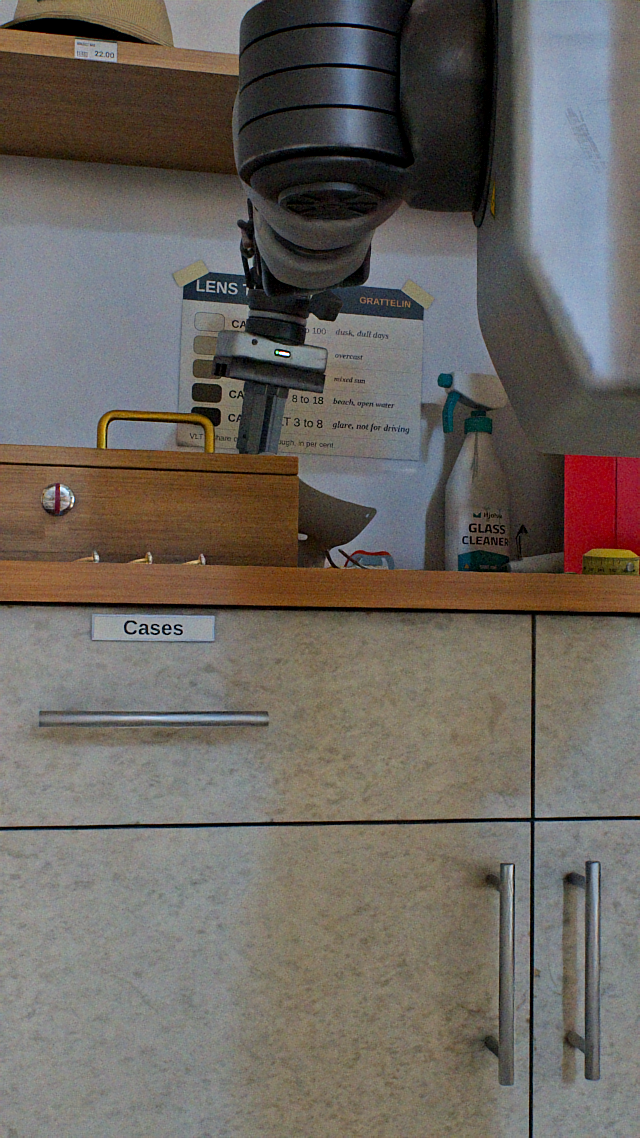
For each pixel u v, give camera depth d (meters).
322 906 0.980
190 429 1.481
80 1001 0.940
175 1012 0.953
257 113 0.635
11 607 0.942
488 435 1.477
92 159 1.463
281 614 0.983
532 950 1.016
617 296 0.537
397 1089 0.985
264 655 0.979
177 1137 0.950
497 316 0.632
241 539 1.049
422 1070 0.990
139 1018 0.948
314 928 0.978
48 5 1.246
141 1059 0.947
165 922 0.955
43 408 1.449
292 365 1.299
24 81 1.256
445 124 0.617
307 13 0.618
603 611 1.017
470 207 0.664
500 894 0.969
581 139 0.541
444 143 0.623
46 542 1.017
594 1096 1.018
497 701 1.016
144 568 0.944
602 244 0.538
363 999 0.983
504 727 1.016
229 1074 0.960
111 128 1.371
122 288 1.474
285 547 1.057
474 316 1.560
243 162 0.648
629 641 1.042
